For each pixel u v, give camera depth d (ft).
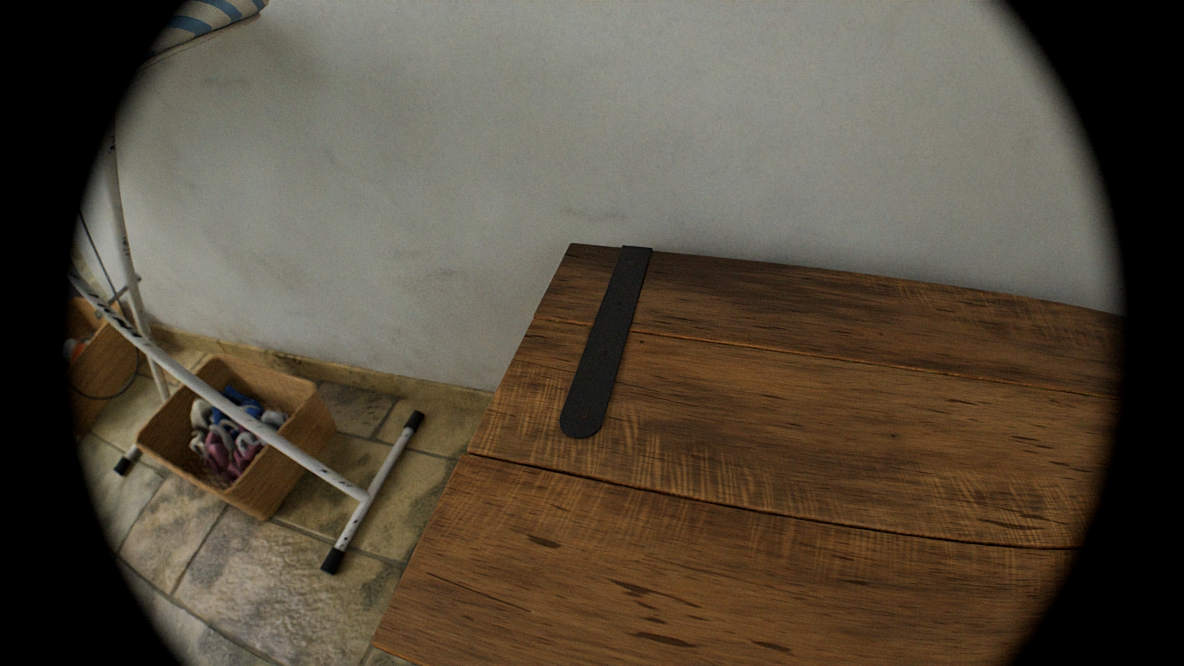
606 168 1.943
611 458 1.213
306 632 2.425
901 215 1.754
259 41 1.854
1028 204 1.565
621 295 1.669
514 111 1.860
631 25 1.534
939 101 1.434
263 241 2.830
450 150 2.059
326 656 2.335
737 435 1.243
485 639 0.915
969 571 0.933
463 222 2.335
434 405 3.601
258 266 3.032
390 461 3.163
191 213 2.816
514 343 2.921
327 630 2.438
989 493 1.062
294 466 3.078
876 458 1.165
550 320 1.628
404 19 1.681
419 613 0.954
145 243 3.220
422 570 1.022
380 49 1.787
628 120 1.778
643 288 1.712
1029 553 0.935
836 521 1.059
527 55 1.689
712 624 0.916
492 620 0.942
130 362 3.965
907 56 1.372
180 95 2.147
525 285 2.539
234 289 3.316
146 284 3.670
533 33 1.626
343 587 2.621
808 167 1.728
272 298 3.261
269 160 2.341
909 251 1.849
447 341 3.081
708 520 1.079
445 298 2.779
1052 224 1.580
